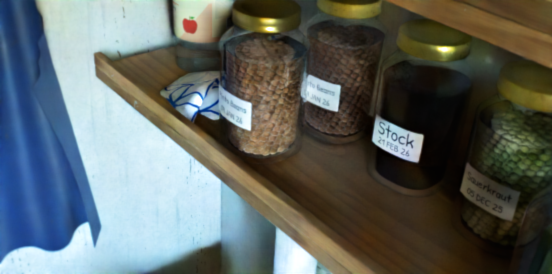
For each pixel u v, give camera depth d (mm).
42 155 910
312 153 775
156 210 1181
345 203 694
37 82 823
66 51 931
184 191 1205
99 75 941
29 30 838
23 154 910
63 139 891
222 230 1311
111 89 922
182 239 1258
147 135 1092
